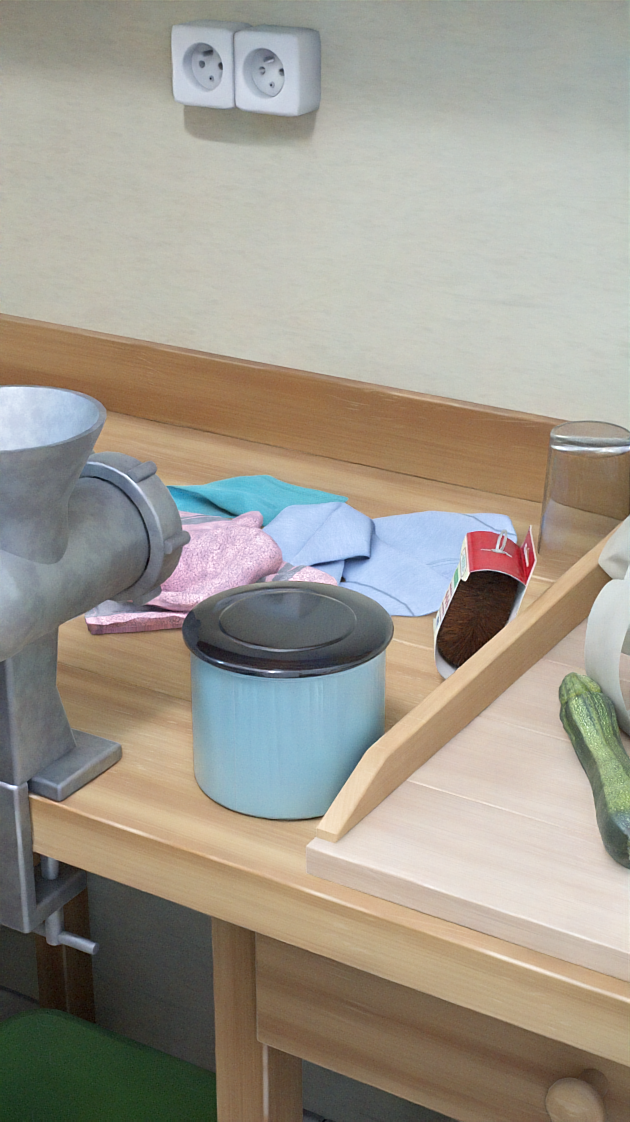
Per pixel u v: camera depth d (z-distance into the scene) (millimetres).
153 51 1586
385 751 1065
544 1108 1056
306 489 1546
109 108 1630
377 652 1064
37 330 1740
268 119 1550
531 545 1224
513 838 1034
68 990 1957
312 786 1075
